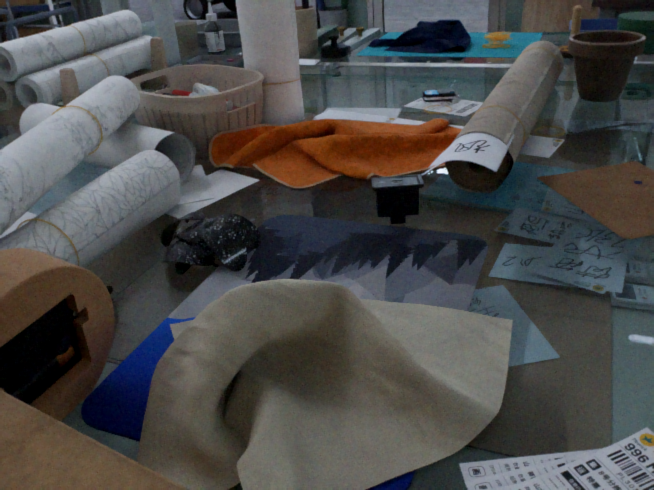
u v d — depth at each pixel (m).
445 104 1.048
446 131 0.931
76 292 0.424
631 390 0.517
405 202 0.666
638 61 1.207
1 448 0.169
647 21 1.189
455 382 0.449
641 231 0.625
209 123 0.866
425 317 0.518
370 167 0.816
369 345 0.436
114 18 1.233
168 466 0.400
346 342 0.453
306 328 0.454
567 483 0.367
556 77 1.021
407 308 0.532
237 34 1.619
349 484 0.376
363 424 0.418
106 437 0.512
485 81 1.171
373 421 0.420
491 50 1.395
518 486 0.365
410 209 0.670
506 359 0.471
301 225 0.689
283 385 0.453
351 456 0.394
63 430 0.174
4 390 0.400
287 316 0.437
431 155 0.850
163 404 0.424
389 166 0.825
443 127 0.936
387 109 1.057
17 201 0.556
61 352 0.431
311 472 0.378
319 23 4.812
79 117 0.699
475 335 0.496
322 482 0.375
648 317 0.601
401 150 0.854
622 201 0.689
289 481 0.358
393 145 0.850
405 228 0.666
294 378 0.464
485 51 1.390
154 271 0.737
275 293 0.436
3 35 5.972
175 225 0.673
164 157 0.738
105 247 0.637
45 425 0.176
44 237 0.574
